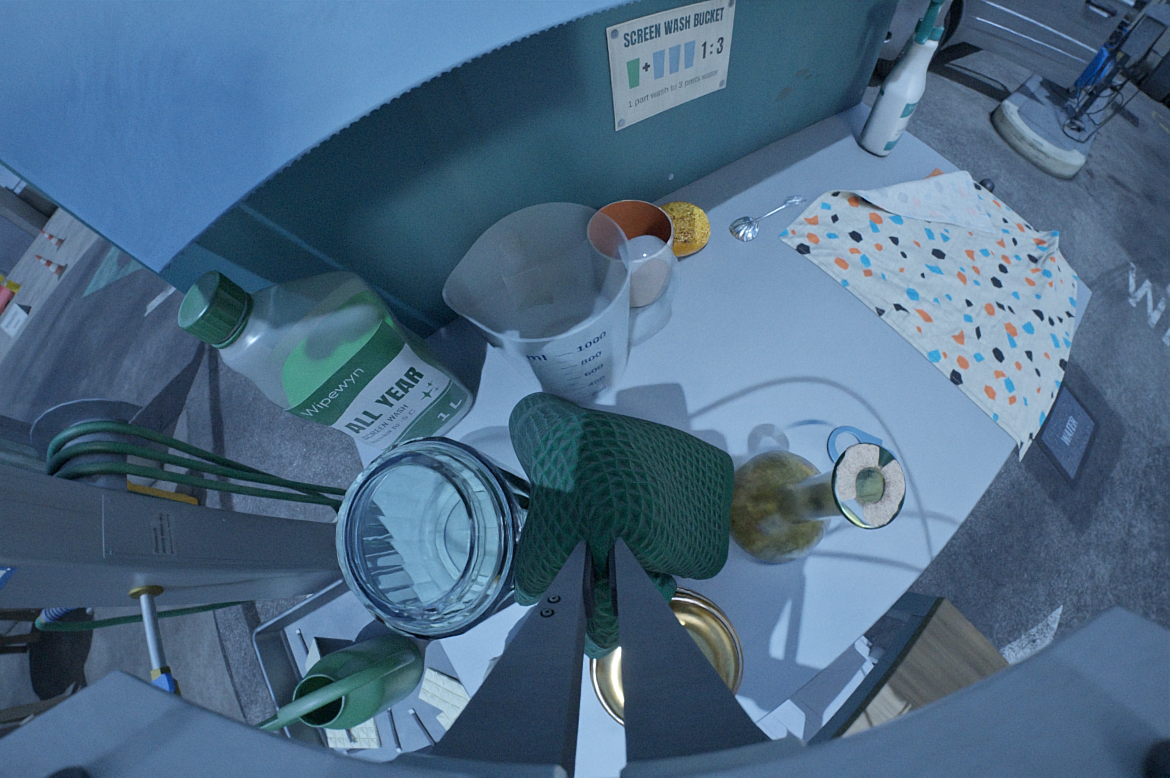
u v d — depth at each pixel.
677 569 0.172
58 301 3.025
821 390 0.330
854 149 0.455
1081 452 0.916
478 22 0.078
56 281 3.416
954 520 0.259
